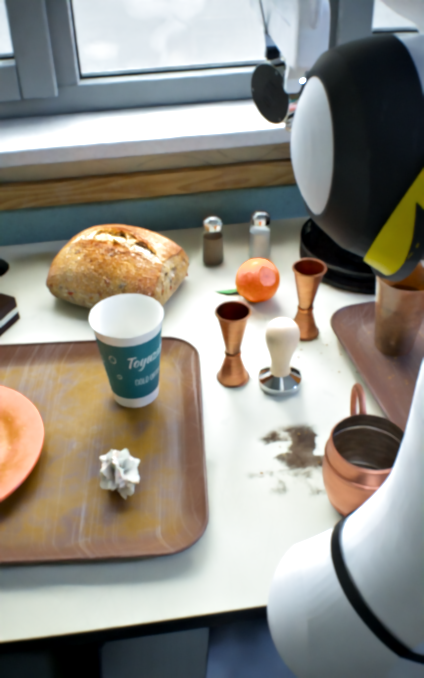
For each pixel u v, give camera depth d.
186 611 0.640
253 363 0.921
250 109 1.176
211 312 1.018
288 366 0.862
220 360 0.929
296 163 0.339
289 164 1.203
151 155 1.177
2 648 0.625
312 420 0.833
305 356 0.930
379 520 0.412
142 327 0.855
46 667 1.335
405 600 0.392
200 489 0.734
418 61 0.299
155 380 0.843
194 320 1.003
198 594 0.654
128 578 0.670
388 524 0.402
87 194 1.183
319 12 0.656
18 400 0.847
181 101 1.201
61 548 0.691
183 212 1.246
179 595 0.654
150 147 1.095
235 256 1.143
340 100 0.300
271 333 0.824
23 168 1.159
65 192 1.175
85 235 1.035
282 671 0.766
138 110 1.190
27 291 1.078
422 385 0.350
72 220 1.224
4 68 1.102
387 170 0.296
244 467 0.777
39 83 1.125
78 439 0.816
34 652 1.360
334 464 0.671
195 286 1.075
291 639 0.438
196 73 1.186
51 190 1.169
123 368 0.802
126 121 1.149
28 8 1.049
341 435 0.725
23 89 1.128
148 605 0.646
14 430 0.815
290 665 0.448
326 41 0.684
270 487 0.753
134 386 0.826
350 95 0.297
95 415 0.847
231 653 0.785
